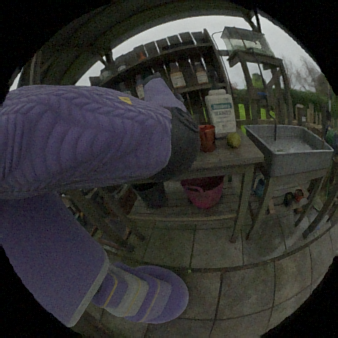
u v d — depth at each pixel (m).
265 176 0.529
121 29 0.445
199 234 1.065
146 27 0.541
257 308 0.250
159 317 0.358
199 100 0.815
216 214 0.838
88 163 0.057
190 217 0.890
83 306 0.075
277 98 0.760
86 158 0.054
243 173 0.499
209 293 0.561
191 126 0.112
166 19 0.440
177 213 0.958
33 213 0.075
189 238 1.060
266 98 0.573
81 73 0.976
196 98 0.810
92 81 0.649
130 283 0.352
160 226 1.271
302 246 0.434
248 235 0.802
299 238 0.516
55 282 0.059
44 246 0.076
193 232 1.103
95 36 0.358
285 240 0.612
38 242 0.068
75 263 0.119
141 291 0.354
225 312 0.356
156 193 0.960
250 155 0.399
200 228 1.117
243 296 0.422
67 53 0.338
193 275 0.742
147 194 0.932
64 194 1.603
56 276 0.069
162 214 1.003
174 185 1.805
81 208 0.681
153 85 0.226
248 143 0.480
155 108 0.089
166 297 0.474
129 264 0.937
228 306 0.398
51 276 0.059
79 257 0.133
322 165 0.267
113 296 0.251
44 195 0.103
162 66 0.680
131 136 0.071
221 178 0.911
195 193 0.791
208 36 0.336
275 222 0.817
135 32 0.594
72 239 0.135
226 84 0.548
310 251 0.313
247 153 0.416
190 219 0.861
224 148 0.497
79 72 0.910
